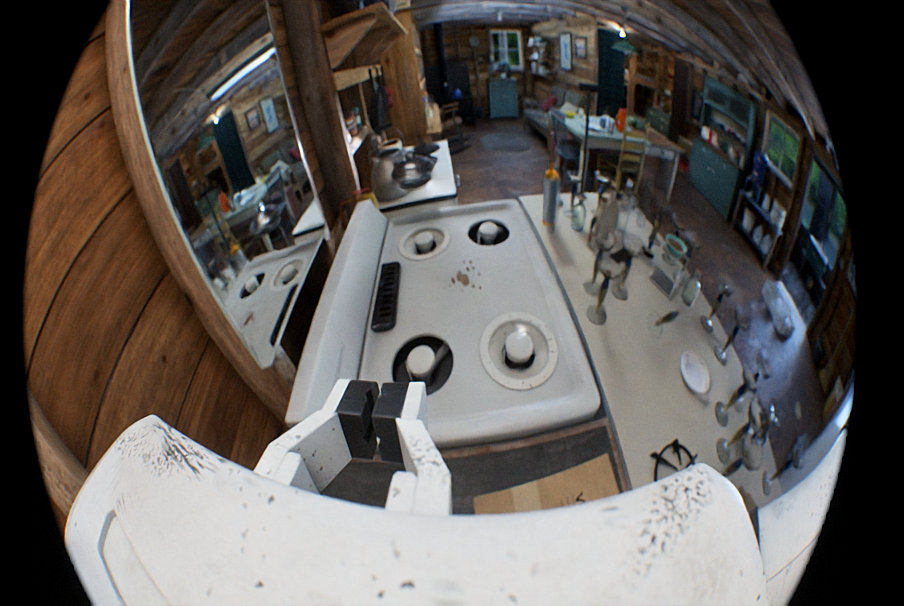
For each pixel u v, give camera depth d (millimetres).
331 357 550
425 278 778
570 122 2378
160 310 285
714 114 2010
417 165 704
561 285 964
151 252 258
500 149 4047
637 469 509
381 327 668
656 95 3418
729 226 2198
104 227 134
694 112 2514
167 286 304
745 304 1395
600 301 786
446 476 56
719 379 550
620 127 2154
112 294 166
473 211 971
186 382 338
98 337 131
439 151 1512
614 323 799
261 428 556
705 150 2335
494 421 477
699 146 2454
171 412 286
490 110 5495
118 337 178
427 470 57
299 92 780
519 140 4316
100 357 133
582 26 2587
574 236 1122
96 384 117
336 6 645
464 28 4584
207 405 388
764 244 1489
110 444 125
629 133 1956
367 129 1251
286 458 58
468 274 760
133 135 141
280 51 604
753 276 1554
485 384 545
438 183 1191
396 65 1607
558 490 397
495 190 3078
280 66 455
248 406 522
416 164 703
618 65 2631
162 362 281
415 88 1735
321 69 740
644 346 718
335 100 830
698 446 468
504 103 5349
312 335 561
